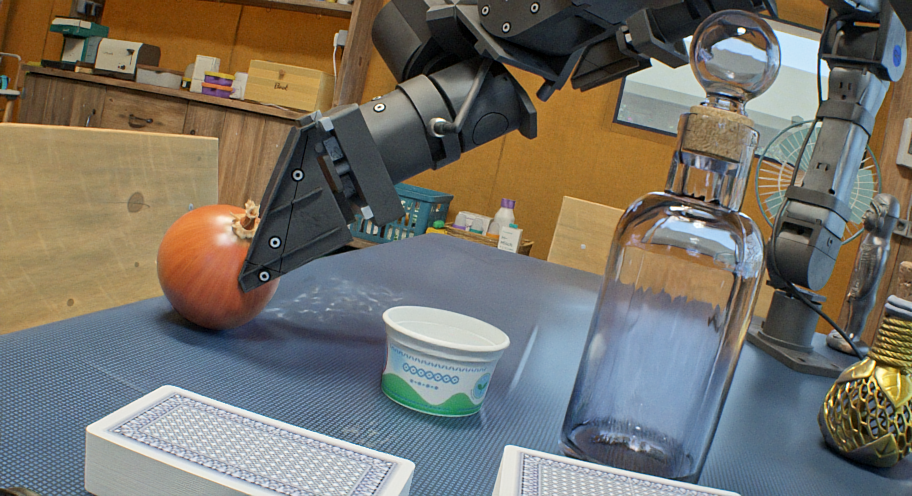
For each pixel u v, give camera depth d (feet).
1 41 12.838
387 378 1.355
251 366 1.344
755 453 1.452
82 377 1.088
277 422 0.941
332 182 1.436
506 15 1.398
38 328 1.216
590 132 10.104
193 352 1.335
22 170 1.651
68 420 0.942
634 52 2.103
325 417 1.197
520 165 10.456
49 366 1.083
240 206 9.722
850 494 1.298
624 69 2.195
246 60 11.374
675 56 2.153
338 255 2.559
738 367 2.228
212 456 0.804
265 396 1.221
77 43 10.783
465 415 1.344
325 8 9.915
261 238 1.378
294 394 1.262
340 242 1.421
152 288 2.216
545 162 10.356
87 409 0.992
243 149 9.615
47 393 0.997
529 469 0.973
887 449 1.428
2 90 10.418
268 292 1.461
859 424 1.463
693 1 2.005
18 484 0.750
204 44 11.529
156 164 2.194
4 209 1.600
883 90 2.445
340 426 1.175
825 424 1.550
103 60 10.240
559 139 10.229
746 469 1.349
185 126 9.823
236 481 0.763
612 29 1.394
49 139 1.735
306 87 9.862
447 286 2.496
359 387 1.372
